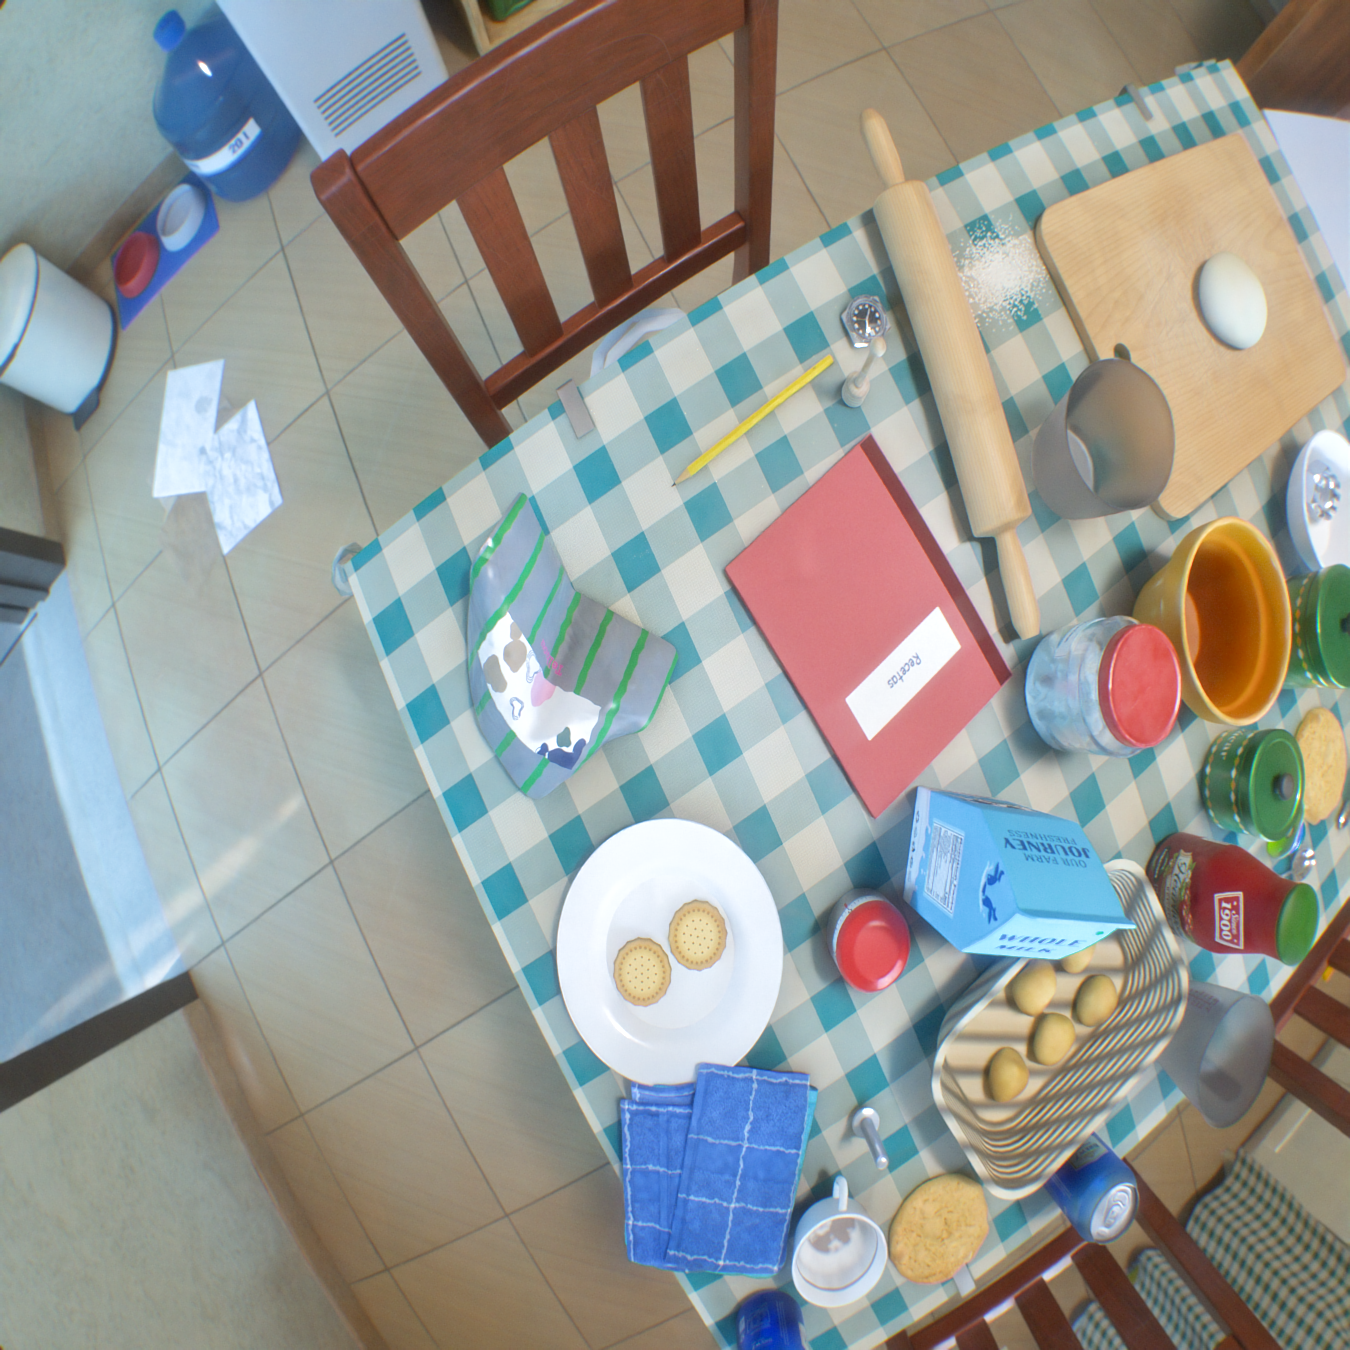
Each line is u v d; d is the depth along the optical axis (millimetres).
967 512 657
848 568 666
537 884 672
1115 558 678
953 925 531
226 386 1440
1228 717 544
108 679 1427
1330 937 816
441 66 1374
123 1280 823
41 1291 635
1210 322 651
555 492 679
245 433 1434
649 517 678
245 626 1431
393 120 466
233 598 1431
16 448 1306
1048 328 683
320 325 1442
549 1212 1406
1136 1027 624
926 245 628
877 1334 662
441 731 675
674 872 665
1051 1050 635
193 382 1437
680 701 675
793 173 1447
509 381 814
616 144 1449
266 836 1421
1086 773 674
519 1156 1409
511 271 675
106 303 1418
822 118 1450
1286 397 664
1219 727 675
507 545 603
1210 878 564
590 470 679
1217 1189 1322
